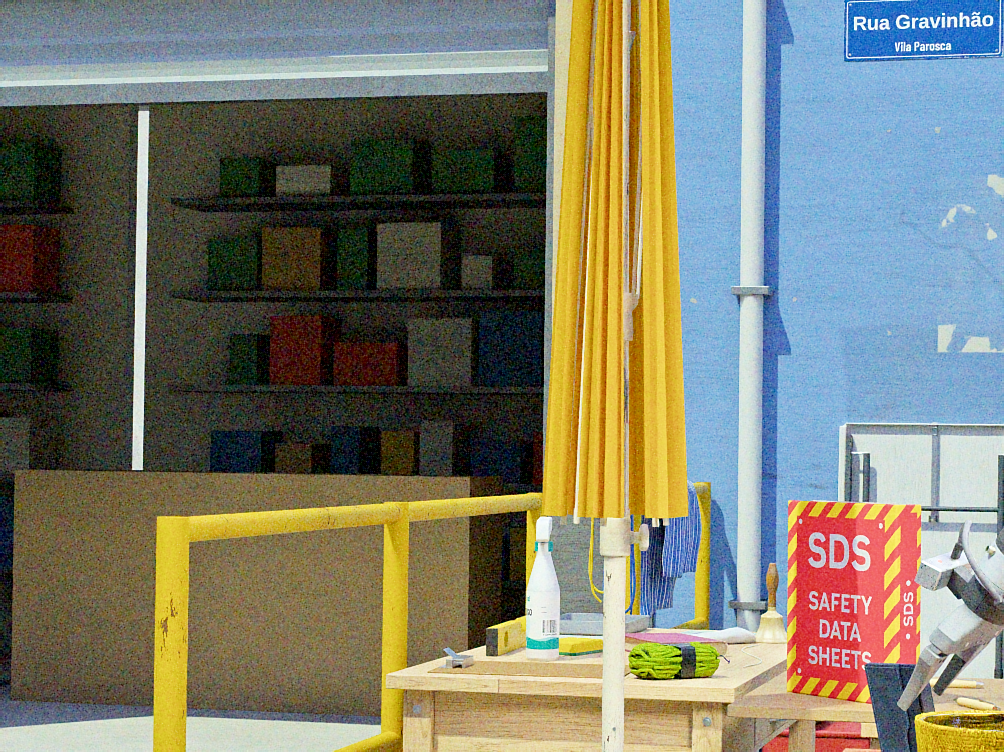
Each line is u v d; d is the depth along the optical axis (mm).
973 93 7557
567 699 4034
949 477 7503
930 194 7582
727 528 7716
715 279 7751
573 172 3474
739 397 7653
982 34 7554
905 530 3686
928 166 7587
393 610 4533
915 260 7588
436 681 4052
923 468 7528
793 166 7697
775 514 7678
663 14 3486
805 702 3728
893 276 7604
